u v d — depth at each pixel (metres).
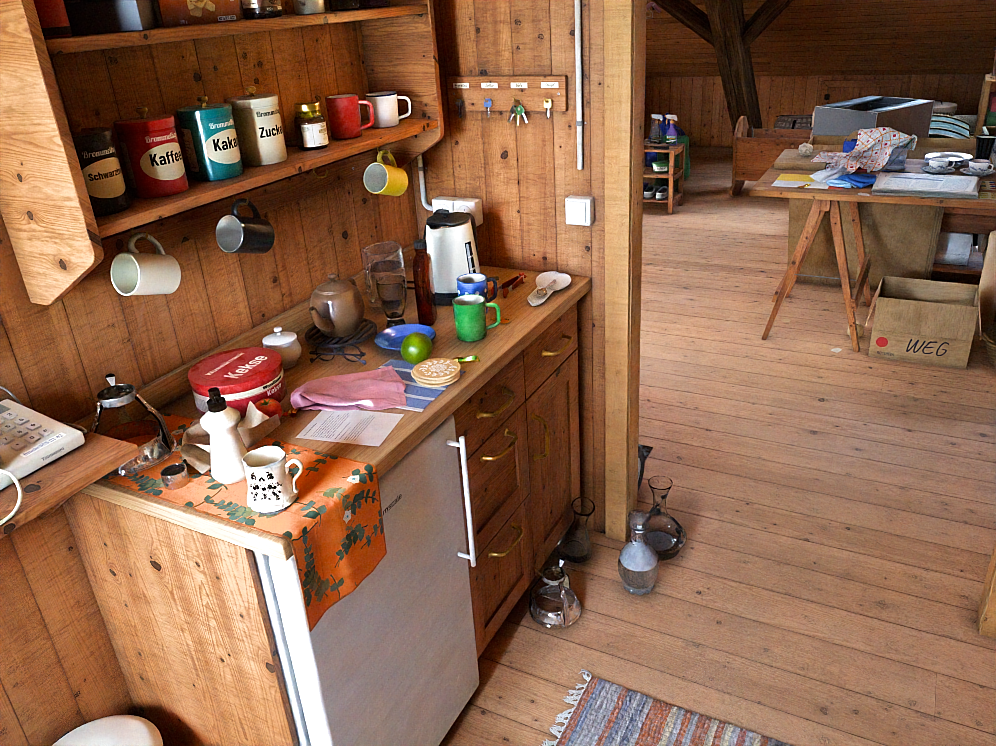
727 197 6.486
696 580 2.434
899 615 2.254
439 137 2.145
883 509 2.692
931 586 2.350
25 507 1.181
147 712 1.767
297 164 1.680
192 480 1.442
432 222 2.117
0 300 1.387
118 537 1.499
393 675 1.661
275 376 1.676
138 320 1.644
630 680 2.105
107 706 1.723
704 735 1.933
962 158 3.804
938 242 4.465
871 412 3.272
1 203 1.352
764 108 7.983
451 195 2.402
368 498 1.439
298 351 1.848
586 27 2.012
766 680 2.078
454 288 2.143
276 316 1.996
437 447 1.679
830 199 3.495
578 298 2.227
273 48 1.857
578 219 2.190
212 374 1.660
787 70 7.663
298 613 1.355
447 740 1.972
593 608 2.353
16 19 1.149
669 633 2.246
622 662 2.162
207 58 1.697
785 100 7.864
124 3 1.328
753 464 2.982
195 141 1.539
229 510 1.350
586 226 2.237
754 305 4.382
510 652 2.219
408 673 1.717
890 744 1.887
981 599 2.214
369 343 1.958
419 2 2.012
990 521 2.600
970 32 6.455
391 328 1.987
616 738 1.940
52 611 1.569
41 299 1.414
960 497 2.725
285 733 1.509
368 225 2.280
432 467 1.673
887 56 7.061
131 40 1.296
